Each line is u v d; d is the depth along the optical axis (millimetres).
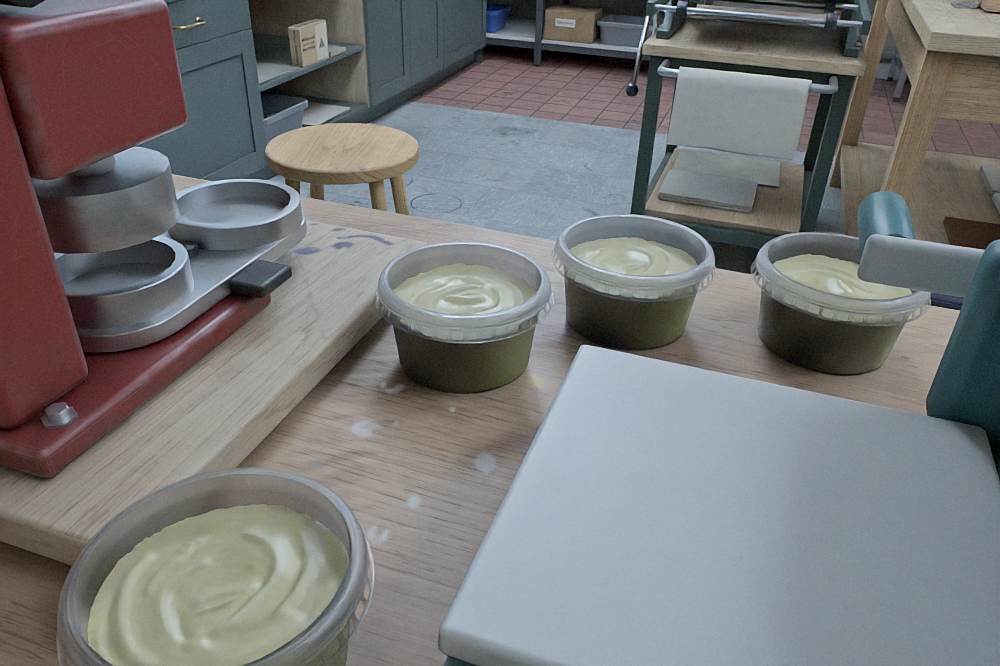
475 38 4693
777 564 253
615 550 256
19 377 327
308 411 415
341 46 3373
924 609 240
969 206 2581
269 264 447
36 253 322
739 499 279
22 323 323
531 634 228
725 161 2848
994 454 323
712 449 302
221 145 2692
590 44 4694
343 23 3477
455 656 232
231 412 372
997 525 271
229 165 2741
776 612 237
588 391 332
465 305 440
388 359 460
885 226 360
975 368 312
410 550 335
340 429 403
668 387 336
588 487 282
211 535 288
